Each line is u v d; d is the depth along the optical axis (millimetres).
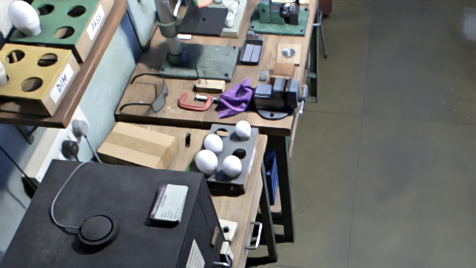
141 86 1652
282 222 2155
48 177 979
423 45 2980
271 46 1746
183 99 1601
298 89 1518
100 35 1119
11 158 1073
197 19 1542
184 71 1654
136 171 983
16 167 1167
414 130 2635
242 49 1708
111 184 968
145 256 885
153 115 1584
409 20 3101
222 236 1188
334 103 2743
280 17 1759
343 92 2786
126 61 1653
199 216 985
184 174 978
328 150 2572
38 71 989
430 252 2258
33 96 953
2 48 1026
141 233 910
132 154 1455
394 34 3034
